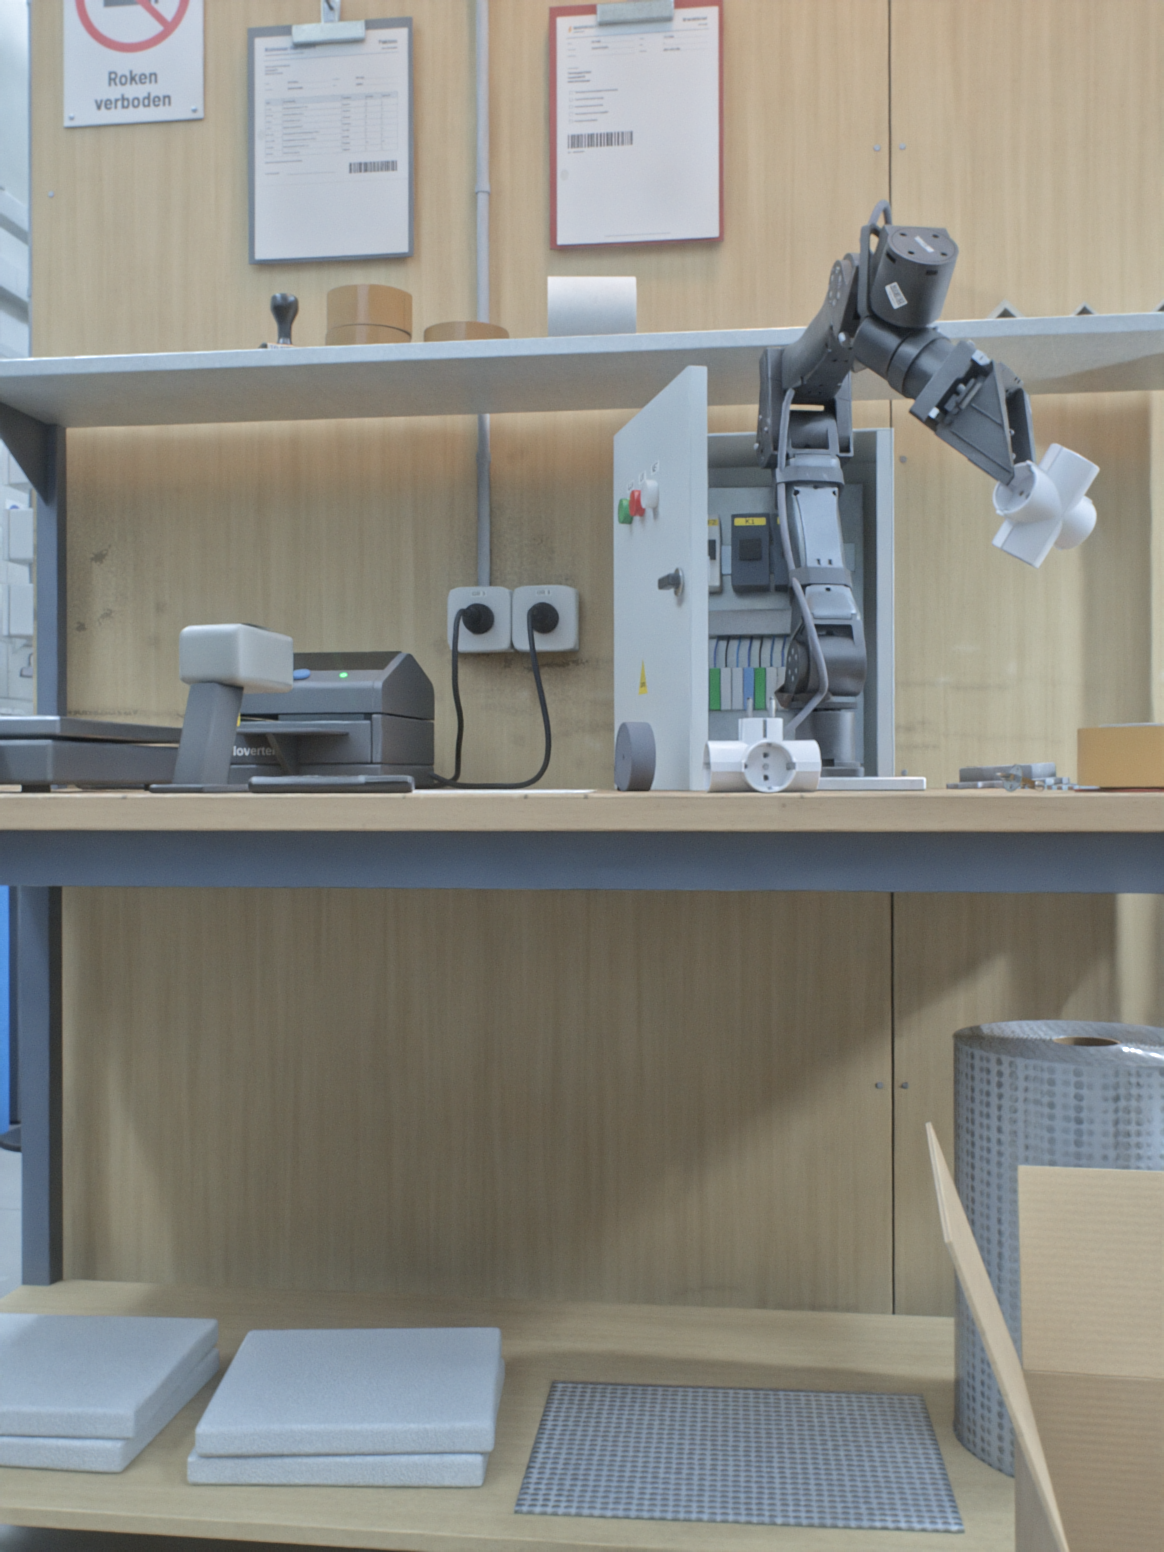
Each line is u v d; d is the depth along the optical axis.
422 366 1.768
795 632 1.543
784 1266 1.971
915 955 1.950
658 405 1.535
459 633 1.982
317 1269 2.053
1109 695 1.919
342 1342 1.646
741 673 1.824
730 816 1.214
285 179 2.046
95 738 1.525
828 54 1.966
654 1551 1.322
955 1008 1.943
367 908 2.045
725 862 1.253
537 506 2.015
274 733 1.631
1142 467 1.914
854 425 1.961
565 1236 2.009
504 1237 2.020
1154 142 1.913
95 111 2.093
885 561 1.690
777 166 1.974
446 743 2.031
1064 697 1.926
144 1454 1.506
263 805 1.265
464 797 1.243
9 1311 1.913
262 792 1.291
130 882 1.320
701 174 1.973
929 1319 1.876
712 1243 1.983
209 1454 1.429
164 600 2.083
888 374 1.324
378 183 2.029
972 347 1.255
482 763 2.024
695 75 1.974
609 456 2.003
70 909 2.100
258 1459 1.435
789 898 1.971
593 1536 1.340
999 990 1.936
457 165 2.030
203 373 1.796
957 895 1.943
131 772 1.594
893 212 1.955
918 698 1.950
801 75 1.970
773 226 1.975
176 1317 1.890
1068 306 1.926
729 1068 1.981
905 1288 1.951
